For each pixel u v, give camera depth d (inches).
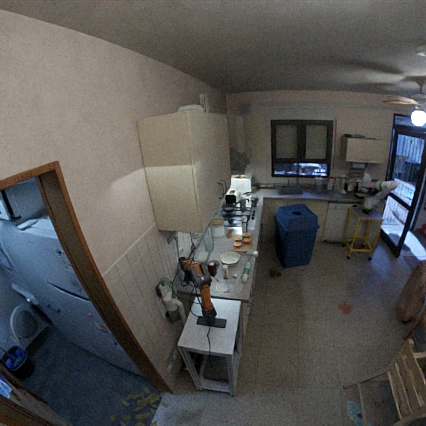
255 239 84.20
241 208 105.36
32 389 51.30
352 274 101.46
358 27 26.32
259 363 66.50
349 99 106.44
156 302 52.01
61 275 40.14
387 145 110.38
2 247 51.01
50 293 50.57
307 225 102.13
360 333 68.61
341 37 32.24
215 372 57.19
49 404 47.73
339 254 119.46
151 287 50.44
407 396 29.59
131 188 42.58
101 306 37.26
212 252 78.79
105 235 35.31
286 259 111.66
